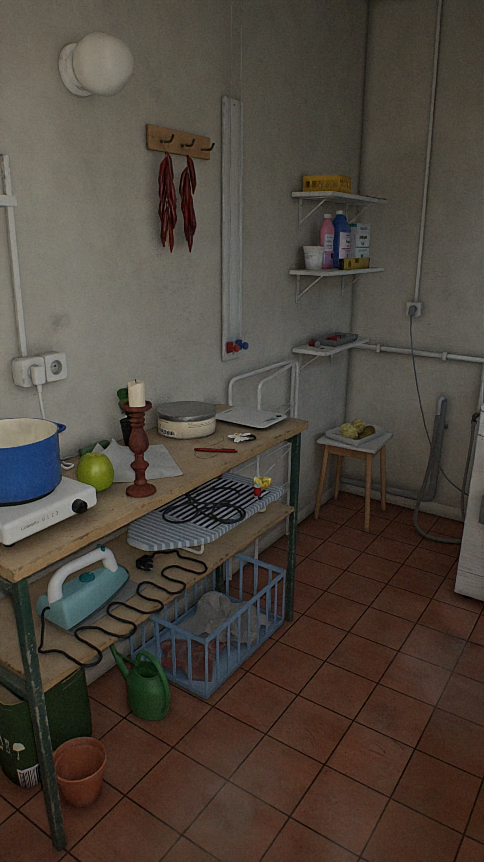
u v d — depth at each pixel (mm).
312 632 2228
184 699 1891
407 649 2134
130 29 1585
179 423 1839
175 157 1831
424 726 1785
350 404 3313
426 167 2749
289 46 2230
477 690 1931
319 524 3079
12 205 1291
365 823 1475
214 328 2168
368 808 1517
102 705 1860
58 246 1532
